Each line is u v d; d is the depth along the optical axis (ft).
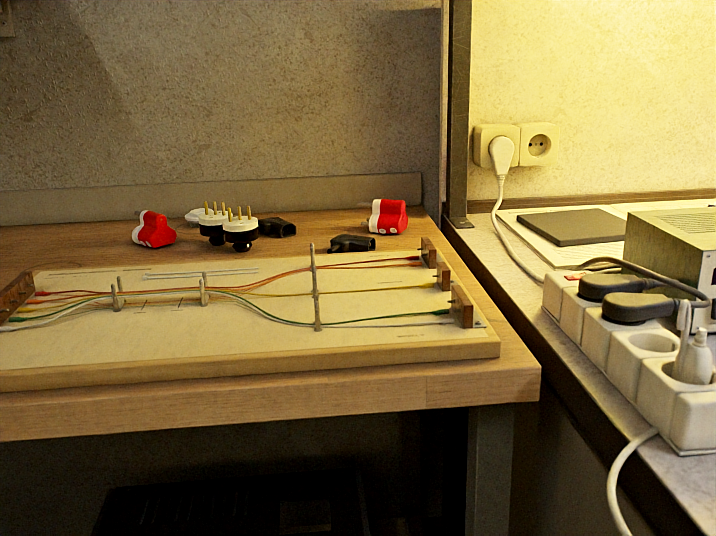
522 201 3.785
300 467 4.591
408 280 2.614
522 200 3.783
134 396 1.949
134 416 1.969
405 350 2.066
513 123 3.660
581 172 3.792
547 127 3.529
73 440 4.355
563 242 3.077
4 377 1.970
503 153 3.492
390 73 3.770
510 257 3.027
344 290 2.532
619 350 1.871
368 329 2.192
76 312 2.402
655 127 3.745
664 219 2.432
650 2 3.515
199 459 4.493
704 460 1.584
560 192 3.820
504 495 2.370
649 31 3.565
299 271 2.746
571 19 3.506
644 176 3.836
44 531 4.566
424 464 4.680
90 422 1.962
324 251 3.189
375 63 3.744
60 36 3.546
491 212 3.518
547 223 3.338
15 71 3.583
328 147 3.876
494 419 2.259
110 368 1.993
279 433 4.485
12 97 3.625
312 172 3.916
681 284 2.077
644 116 3.717
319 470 4.189
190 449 4.461
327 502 4.709
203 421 1.996
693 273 2.139
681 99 3.705
